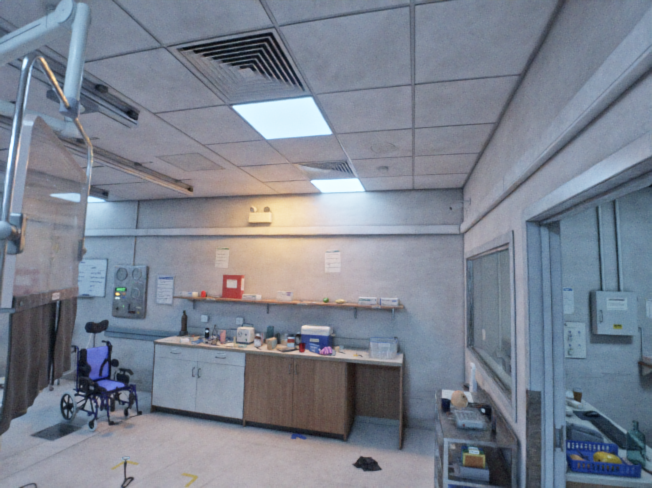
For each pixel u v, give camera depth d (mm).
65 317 1092
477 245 3191
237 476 2897
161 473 2887
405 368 4055
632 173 941
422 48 1619
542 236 1740
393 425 4010
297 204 4599
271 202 4694
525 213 1778
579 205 1332
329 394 3660
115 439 3441
